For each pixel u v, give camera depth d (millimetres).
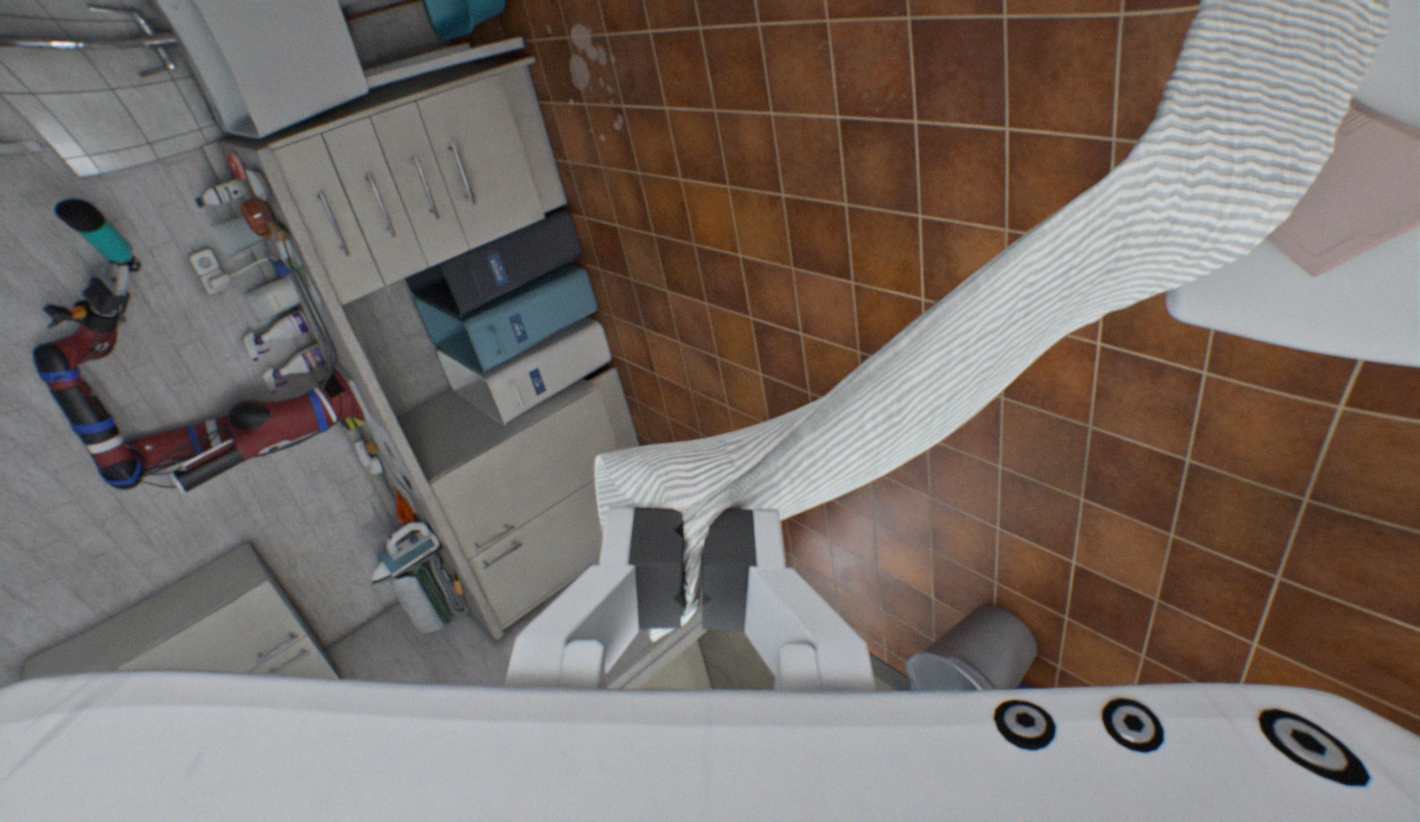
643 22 1956
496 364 2746
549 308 2817
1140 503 1541
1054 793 90
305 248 2131
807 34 1593
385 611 3337
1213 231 248
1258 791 91
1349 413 1160
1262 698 102
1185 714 99
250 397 2708
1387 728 101
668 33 1908
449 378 3141
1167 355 1342
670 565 134
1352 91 278
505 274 2649
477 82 2331
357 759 93
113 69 2176
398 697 101
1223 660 1560
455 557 2787
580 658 115
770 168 1877
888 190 1641
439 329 3039
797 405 2287
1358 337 385
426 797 89
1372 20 291
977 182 1469
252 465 2784
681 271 2400
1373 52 289
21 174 2143
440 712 99
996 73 1326
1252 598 1438
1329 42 274
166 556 2668
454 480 2719
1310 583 1339
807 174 1795
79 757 93
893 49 1458
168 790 89
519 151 2494
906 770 93
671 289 2497
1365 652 1344
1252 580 1419
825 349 2060
